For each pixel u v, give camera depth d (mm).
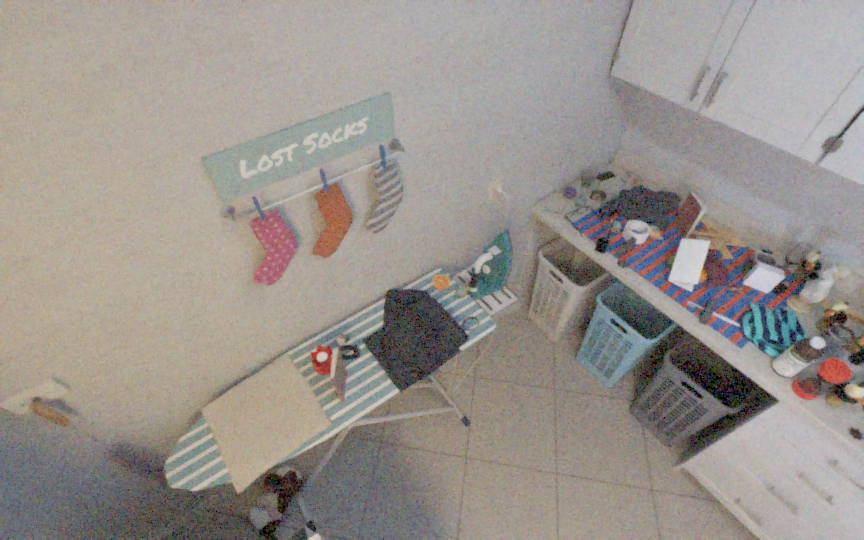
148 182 934
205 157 965
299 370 1497
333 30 960
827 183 1505
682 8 1358
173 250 1072
